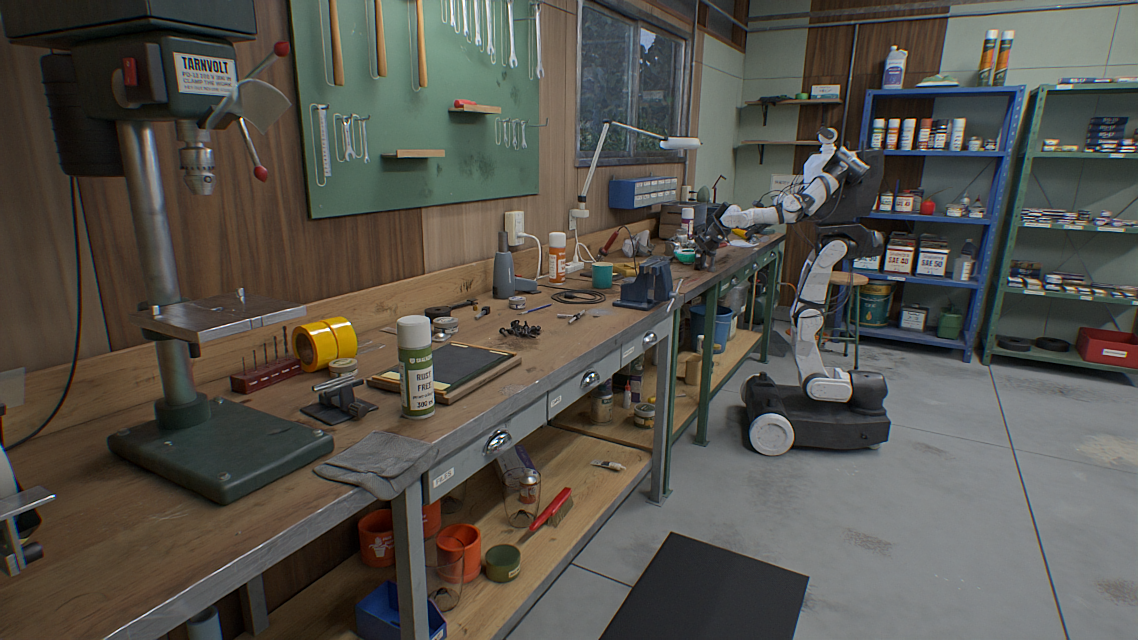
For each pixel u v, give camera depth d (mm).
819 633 1844
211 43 864
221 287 1405
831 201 2717
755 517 2417
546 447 2535
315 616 1616
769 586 2034
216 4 845
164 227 1024
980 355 4367
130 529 863
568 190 2729
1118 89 3584
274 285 1523
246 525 875
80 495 943
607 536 2287
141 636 708
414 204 1885
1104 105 3889
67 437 1125
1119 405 3537
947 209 4103
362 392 1346
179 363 1077
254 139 1423
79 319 1136
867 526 2370
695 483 2656
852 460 2870
